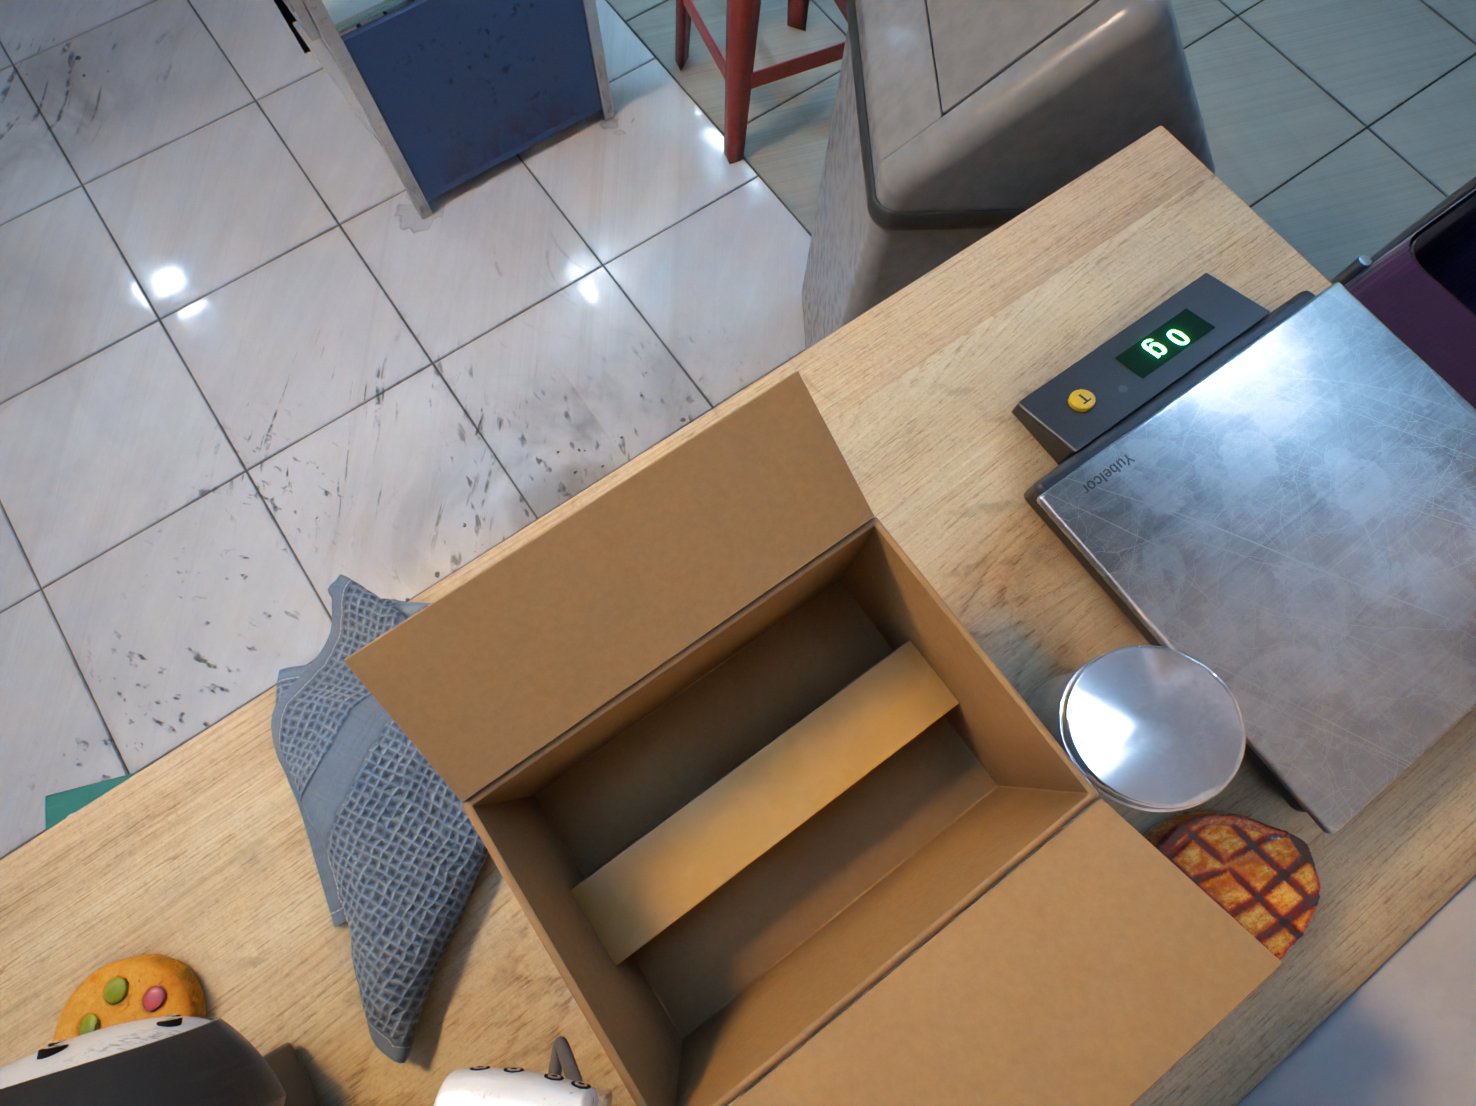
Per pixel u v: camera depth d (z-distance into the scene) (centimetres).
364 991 43.8
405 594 133.7
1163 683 39.8
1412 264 73.0
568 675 36.4
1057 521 49.7
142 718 127.1
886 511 54.3
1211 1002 30.2
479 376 145.9
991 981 32.7
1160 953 31.7
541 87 147.6
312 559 135.2
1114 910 33.1
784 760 44.6
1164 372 54.0
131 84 164.7
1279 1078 44.4
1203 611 47.8
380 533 136.7
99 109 162.7
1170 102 69.9
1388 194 160.6
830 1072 32.3
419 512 138.0
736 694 50.2
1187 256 60.7
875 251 89.3
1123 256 60.7
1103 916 33.1
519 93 145.8
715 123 163.8
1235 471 50.6
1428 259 95.2
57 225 154.3
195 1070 23.6
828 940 43.1
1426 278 72.5
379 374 145.6
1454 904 47.4
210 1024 25.6
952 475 55.2
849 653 51.0
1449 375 75.5
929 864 43.4
